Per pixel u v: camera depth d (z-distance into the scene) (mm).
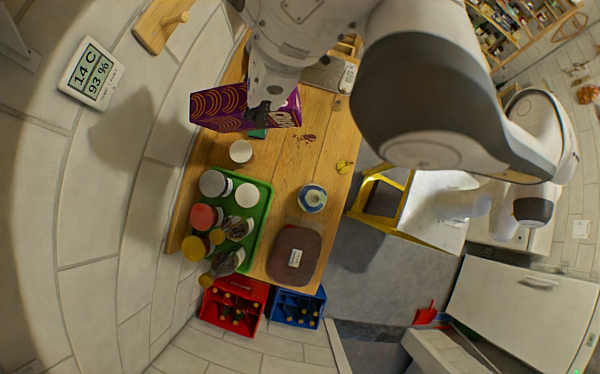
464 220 665
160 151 472
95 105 225
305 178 720
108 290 338
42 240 158
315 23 127
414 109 81
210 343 843
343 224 1564
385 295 1493
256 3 135
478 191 525
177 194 617
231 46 634
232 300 1182
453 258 1514
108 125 283
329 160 727
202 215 590
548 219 151
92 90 207
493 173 112
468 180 763
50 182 177
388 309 1477
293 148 732
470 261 1316
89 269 278
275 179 721
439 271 1504
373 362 1410
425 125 81
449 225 738
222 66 634
